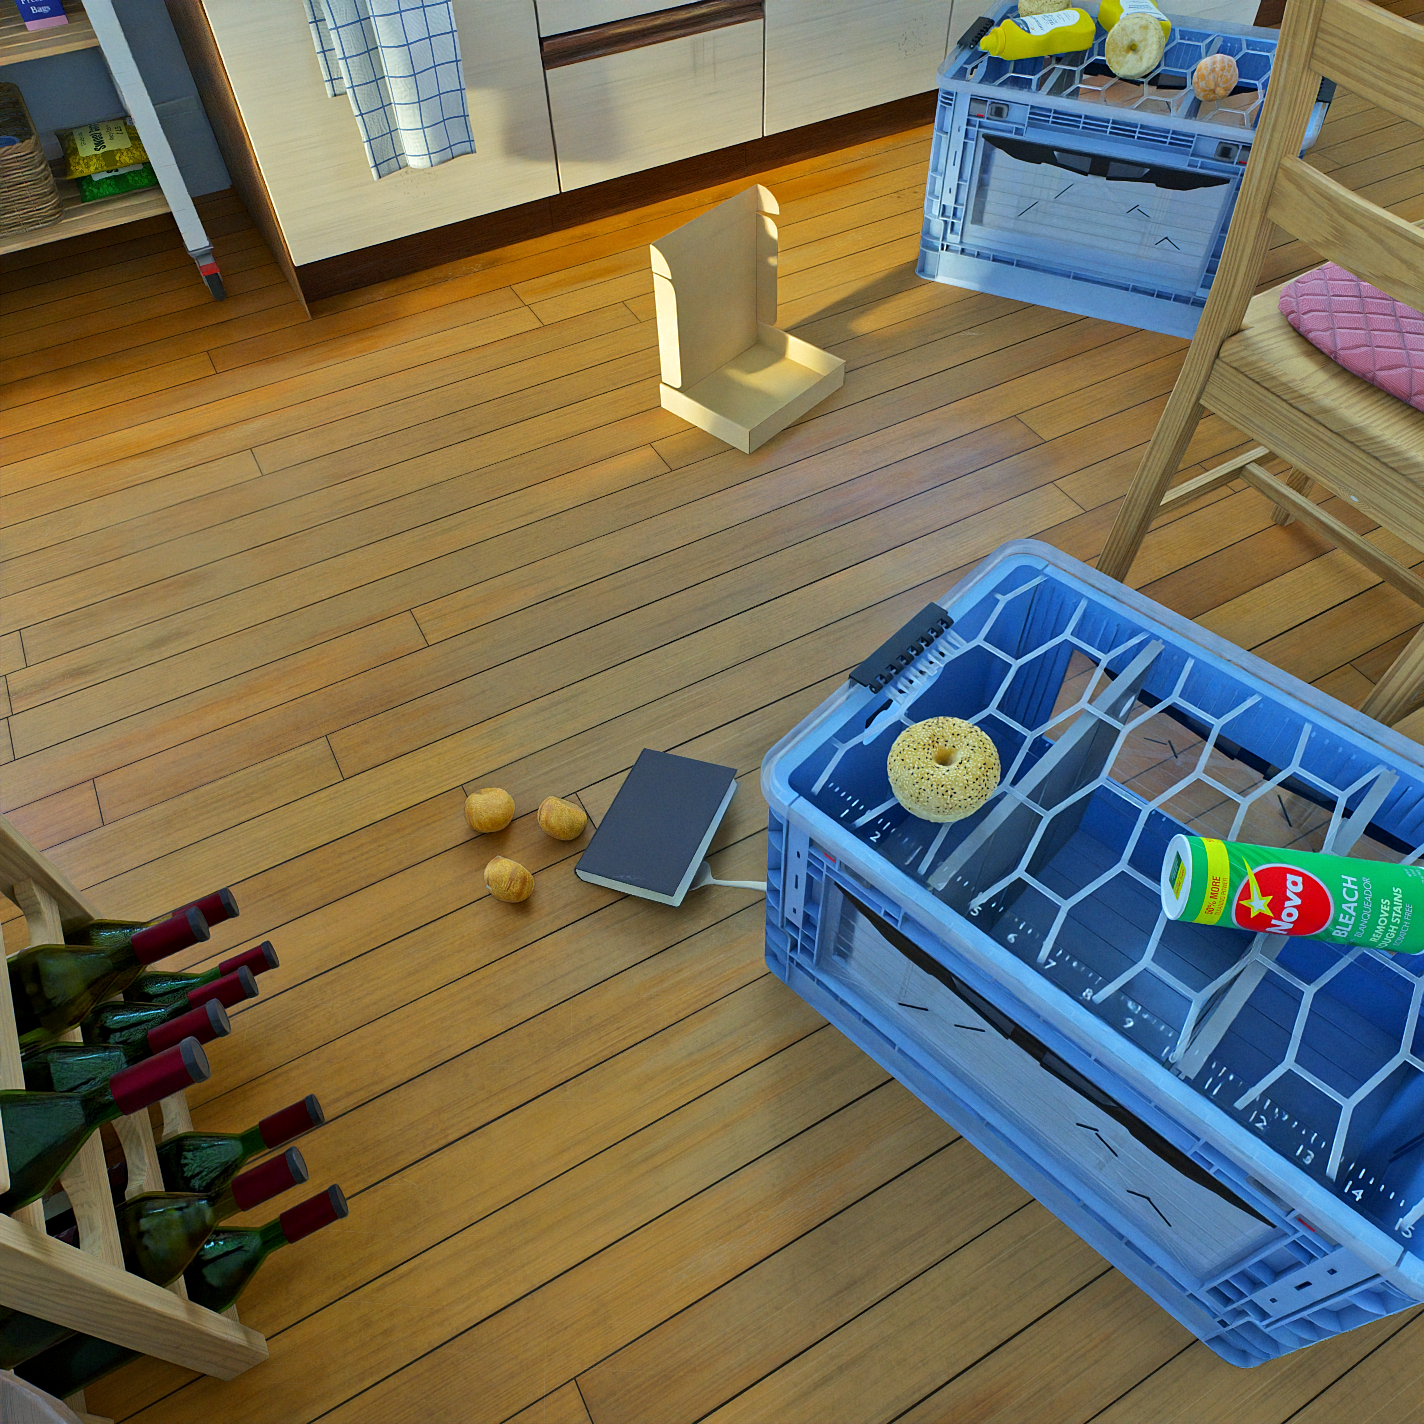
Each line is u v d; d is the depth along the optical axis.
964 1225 1.039
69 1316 0.732
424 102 1.788
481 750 1.407
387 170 1.862
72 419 1.873
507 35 1.860
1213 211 2.139
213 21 1.644
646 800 1.306
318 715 1.449
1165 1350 0.970
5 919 1.268
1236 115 2.501
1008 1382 0.958
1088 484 1.707
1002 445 1.772
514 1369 0.973
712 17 2.024
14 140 2.005
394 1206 1.061
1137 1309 0.991
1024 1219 1.041
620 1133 1.100
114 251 2.228
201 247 2.029
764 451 1.776
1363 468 1.084
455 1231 1.045
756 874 1.283
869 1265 1.019
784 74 2.162
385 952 1.231
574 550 1.639
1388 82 0.870
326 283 2.078
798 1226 1.041
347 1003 1.193
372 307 2.074
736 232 1.764
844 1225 1.041
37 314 2.085
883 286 2.079
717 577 1.596
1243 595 1.549
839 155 2.421
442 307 2.068
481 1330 0.992
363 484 1.746
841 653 1.497
